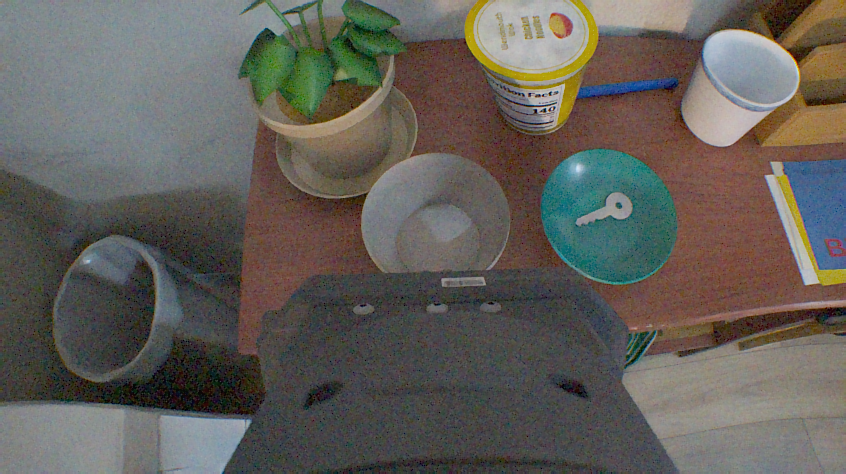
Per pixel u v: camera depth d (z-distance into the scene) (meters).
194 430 0.324
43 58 0.410
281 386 0.080
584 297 0.140
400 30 0.442
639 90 0.397
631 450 0.051
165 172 0.669
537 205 0.373
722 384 1.019
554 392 0.060
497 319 0.082
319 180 0.395
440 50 0.435
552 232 0.341
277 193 0.399
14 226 0.735
